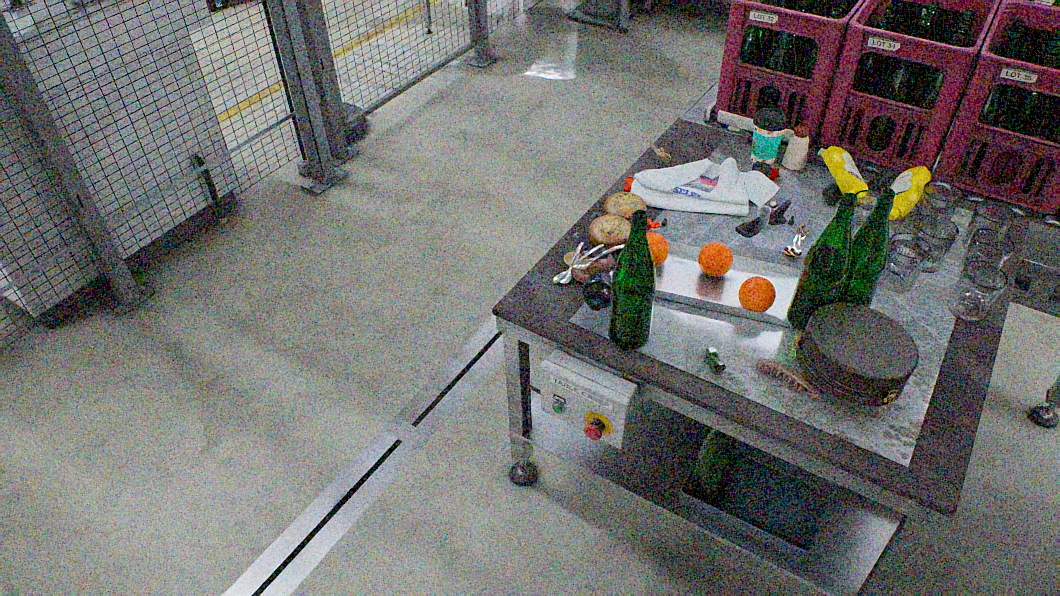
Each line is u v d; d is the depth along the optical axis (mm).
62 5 2243
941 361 1484
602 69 3833
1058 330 2428
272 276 2703
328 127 3149
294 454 2135
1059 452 2081
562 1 4496
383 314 2548
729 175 1922
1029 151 1756
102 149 2340
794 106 2024
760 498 1752
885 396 1360
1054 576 1815
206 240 2865
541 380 1570
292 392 2303
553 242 2812
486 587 1836
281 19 2629
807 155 2041
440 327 2497
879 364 1355
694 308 1609
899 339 1414
